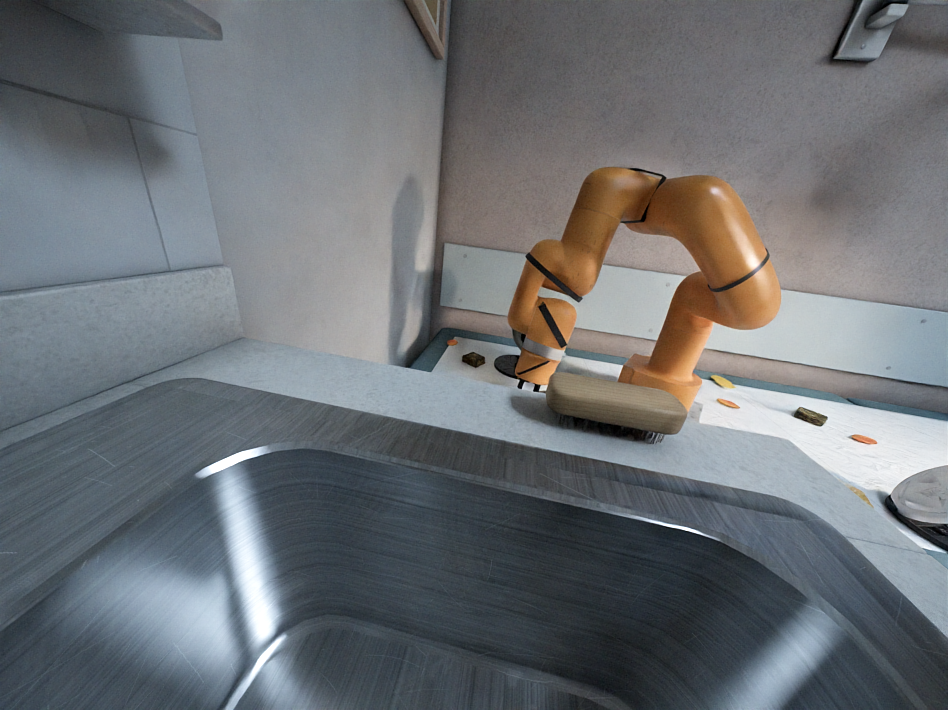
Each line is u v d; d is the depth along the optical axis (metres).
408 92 0.599
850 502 0.194
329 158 0.408
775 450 0.237
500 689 0.205
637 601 0.182
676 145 0.768
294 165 0.352
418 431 0.201
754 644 0.153
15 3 0.151
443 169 0.875
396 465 0.179
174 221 0.236
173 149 0.227
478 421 0.226
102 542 0.121
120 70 0.192
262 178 0.314
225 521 0.170
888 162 0.716
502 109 0.799
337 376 0.260
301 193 0.370
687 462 0.211
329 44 0.373
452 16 0.745
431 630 0.220
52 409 0.183
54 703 0.111
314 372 0.262
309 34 0.341
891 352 0.853
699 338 0.575
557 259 0.501
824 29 0.653
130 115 0.200
